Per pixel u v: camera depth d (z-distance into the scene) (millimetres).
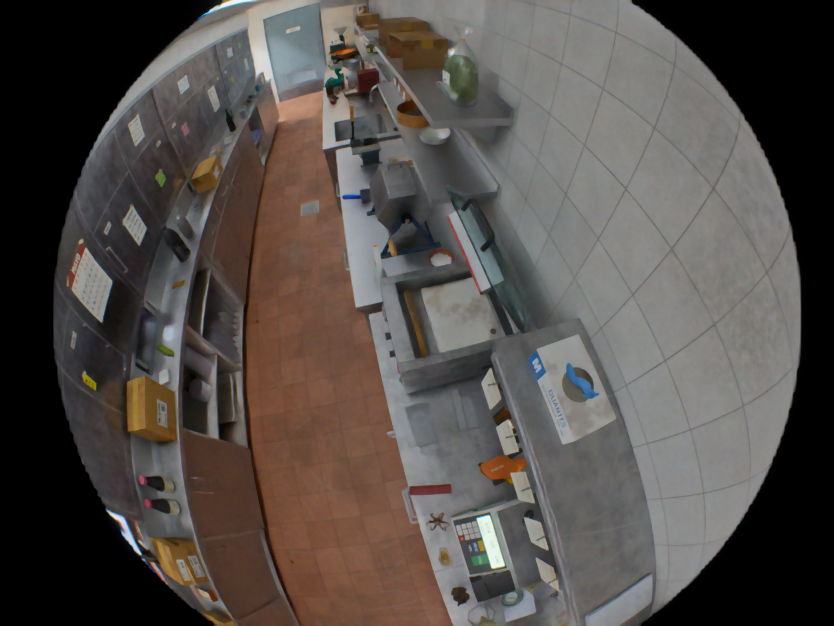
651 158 383
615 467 565
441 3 848
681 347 422
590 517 513
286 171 3368
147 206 1223
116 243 936
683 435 417
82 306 651
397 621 1287
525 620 714
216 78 1947
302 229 2846
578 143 561
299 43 3690
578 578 438
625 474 553
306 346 2258
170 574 486
